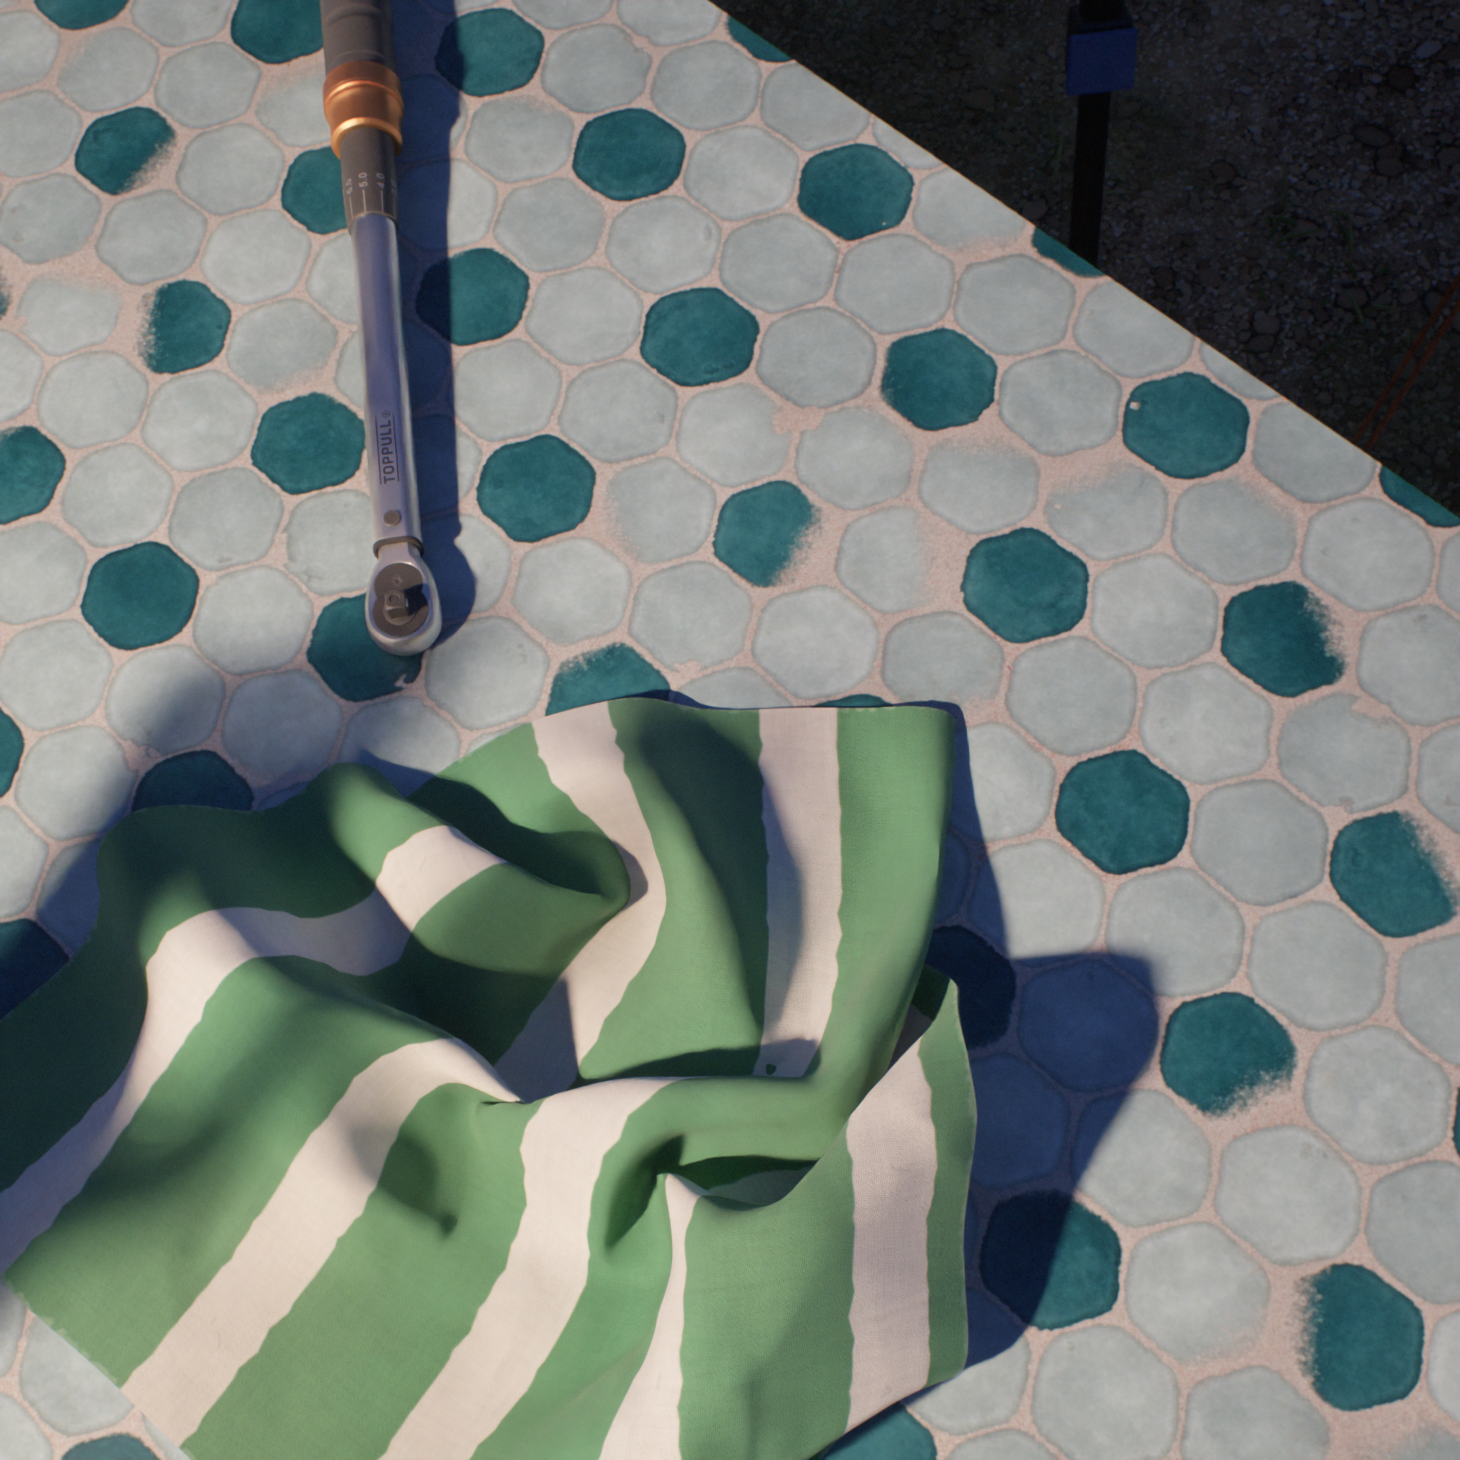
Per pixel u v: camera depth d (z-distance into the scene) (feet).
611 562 1.962
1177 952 1.766
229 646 1.975
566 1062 1.775
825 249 2.060
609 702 1.878
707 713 1.885
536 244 2.101
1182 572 1.892
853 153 2.098
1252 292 4.908
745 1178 1.705
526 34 2.199
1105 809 1.819
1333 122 5.052
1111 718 1.849
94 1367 1.743
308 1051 1.669
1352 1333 1.641
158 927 1.720
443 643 1.951
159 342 2.110
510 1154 1.710
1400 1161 1.684
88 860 1.912
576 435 2.016
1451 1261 1.652
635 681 1.914
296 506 2.023
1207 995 1.750
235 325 2.107
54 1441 1.725
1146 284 4.948
